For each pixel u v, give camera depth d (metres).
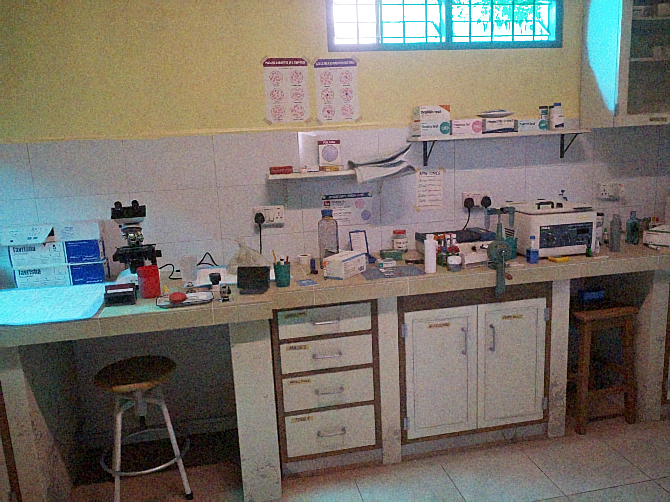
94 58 2.501
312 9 2.647
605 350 3.063
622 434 2.718
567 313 2.604
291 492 2.393
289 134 2.722
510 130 2.783
